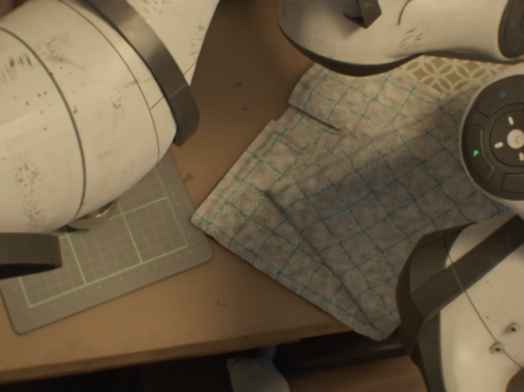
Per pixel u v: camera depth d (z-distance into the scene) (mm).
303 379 1294
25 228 600
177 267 1037
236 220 1048
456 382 738
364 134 1069
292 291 1026
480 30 769
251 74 1126
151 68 616
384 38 764
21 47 596
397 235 1022
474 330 745
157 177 1077
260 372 1255
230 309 1021
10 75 583
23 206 587
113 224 1058
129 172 634
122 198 1069
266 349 1279
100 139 605
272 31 1147
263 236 1040
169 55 620
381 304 989
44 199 594
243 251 1036
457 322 748
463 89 1093
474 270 744
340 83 1106
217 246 1048
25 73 587
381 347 1113
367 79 1108
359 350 1113
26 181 582
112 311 1024
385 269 1008
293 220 1035
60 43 603
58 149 589
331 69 792
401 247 1017
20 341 1015
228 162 1085
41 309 1024
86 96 599
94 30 609
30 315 1022
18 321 1020
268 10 1158
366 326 1001
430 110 1086
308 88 1096
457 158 1046
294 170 1064
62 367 1015
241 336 1010
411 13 757
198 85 1123
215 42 1144
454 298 745
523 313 732
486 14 762
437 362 749
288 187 1044
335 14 753
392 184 1045
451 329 750
